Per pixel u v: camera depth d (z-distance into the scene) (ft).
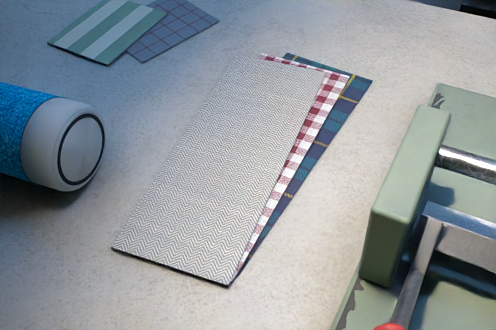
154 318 1.265
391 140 1.616
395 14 2.053
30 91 1.470
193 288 1.313
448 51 1.890
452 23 2.000
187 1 2.159
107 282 1.334
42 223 1.462
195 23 2.054
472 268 1.246
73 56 1.956
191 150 1.597
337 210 1.452
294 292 1.296
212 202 1.465
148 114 1.735
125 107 1.761
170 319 1.262
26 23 2.111
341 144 1.613
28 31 2.074
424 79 1.796
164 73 1.871
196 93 1.794
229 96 1.751
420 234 1.176
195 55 1.932
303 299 1.282
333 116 1.686
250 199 1.466
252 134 1.631
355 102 1.725
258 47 1.949
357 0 2.127
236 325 1.246
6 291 1.328
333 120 1.674
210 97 1.751
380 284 1.219
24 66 1.928
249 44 1.963
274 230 1.417
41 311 1.288
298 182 1.515
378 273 1.191
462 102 1.619
